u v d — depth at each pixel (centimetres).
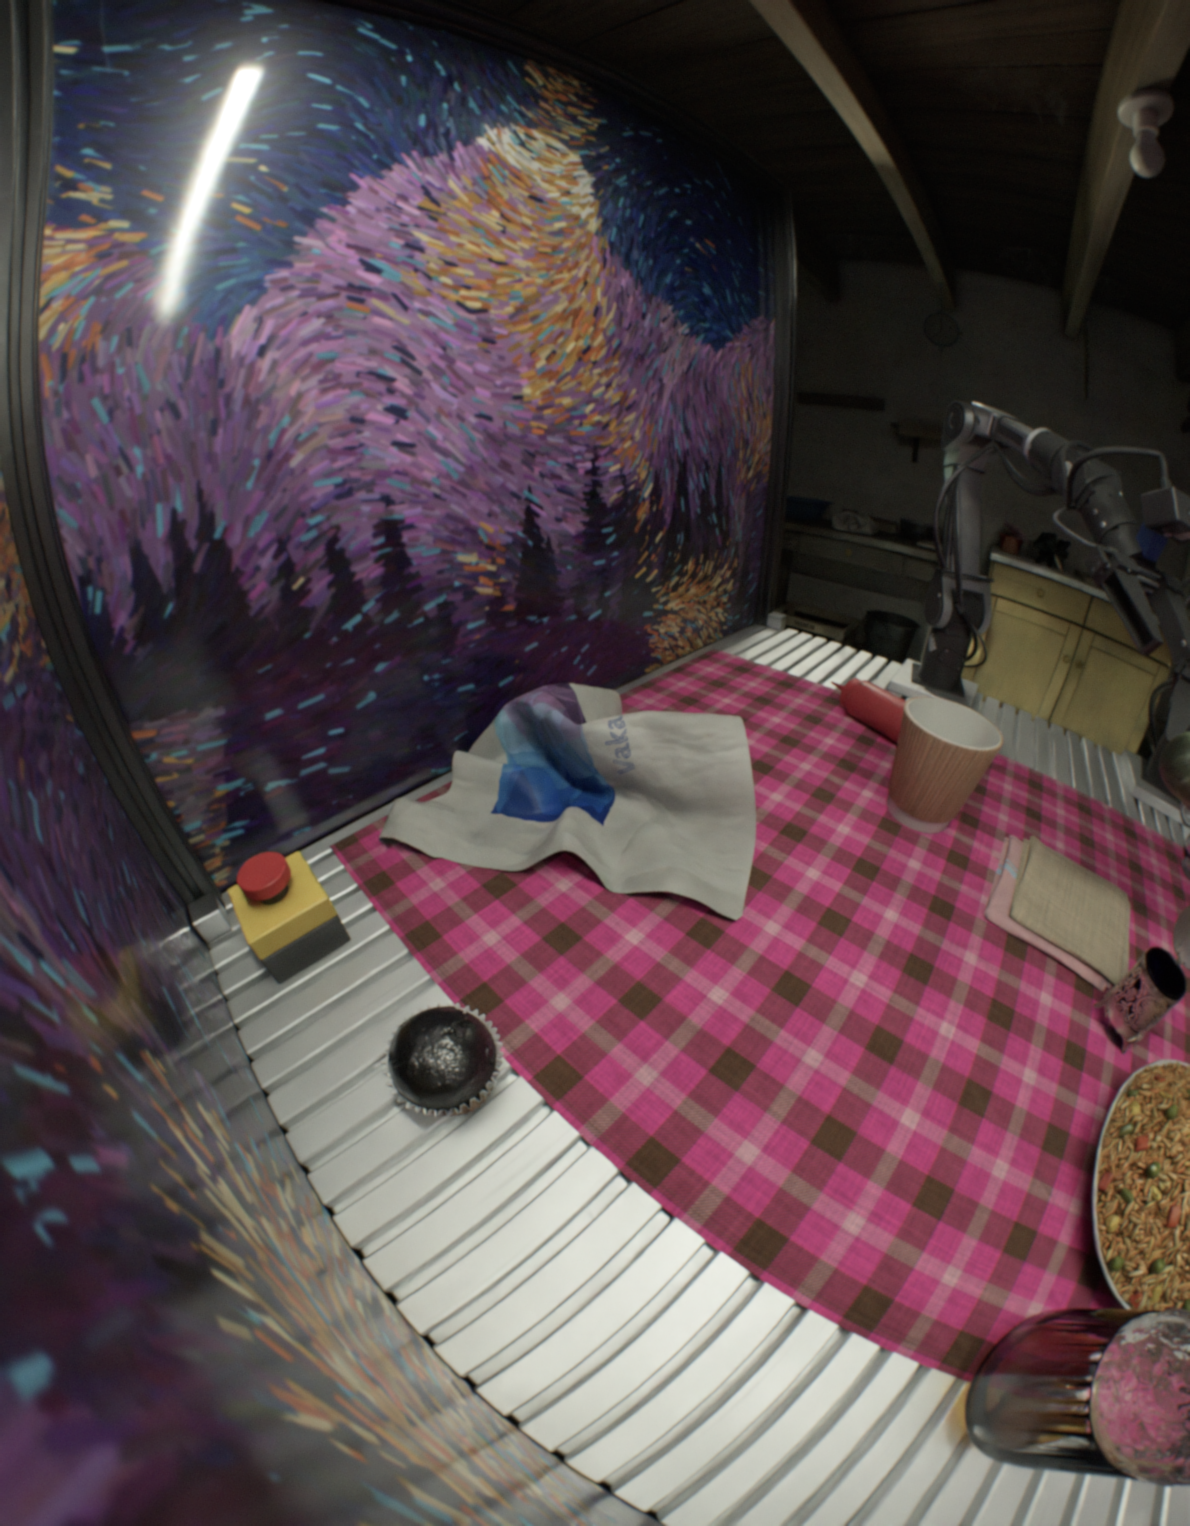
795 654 81.6
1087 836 40.2
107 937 16.3
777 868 41.1
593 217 34.6
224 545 29.8
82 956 12.9
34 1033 7.5
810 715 63.2
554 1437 9.7
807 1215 19.1
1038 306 95.2
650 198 36.7
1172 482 90.7
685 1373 12.7
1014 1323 9.0
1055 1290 9.4
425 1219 20.0
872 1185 19.7
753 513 79.8
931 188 61.5
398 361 32.1
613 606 63.9
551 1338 14.8
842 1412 8.6
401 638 44.5
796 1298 15.3
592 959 34.6
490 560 47.8
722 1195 20.8
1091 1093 19.3
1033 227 53.1
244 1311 6.9
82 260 10.3
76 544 21.6
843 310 159.5
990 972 29.8
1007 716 63.3
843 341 169.1
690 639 80.6
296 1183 19.0
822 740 58.0
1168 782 21.7
